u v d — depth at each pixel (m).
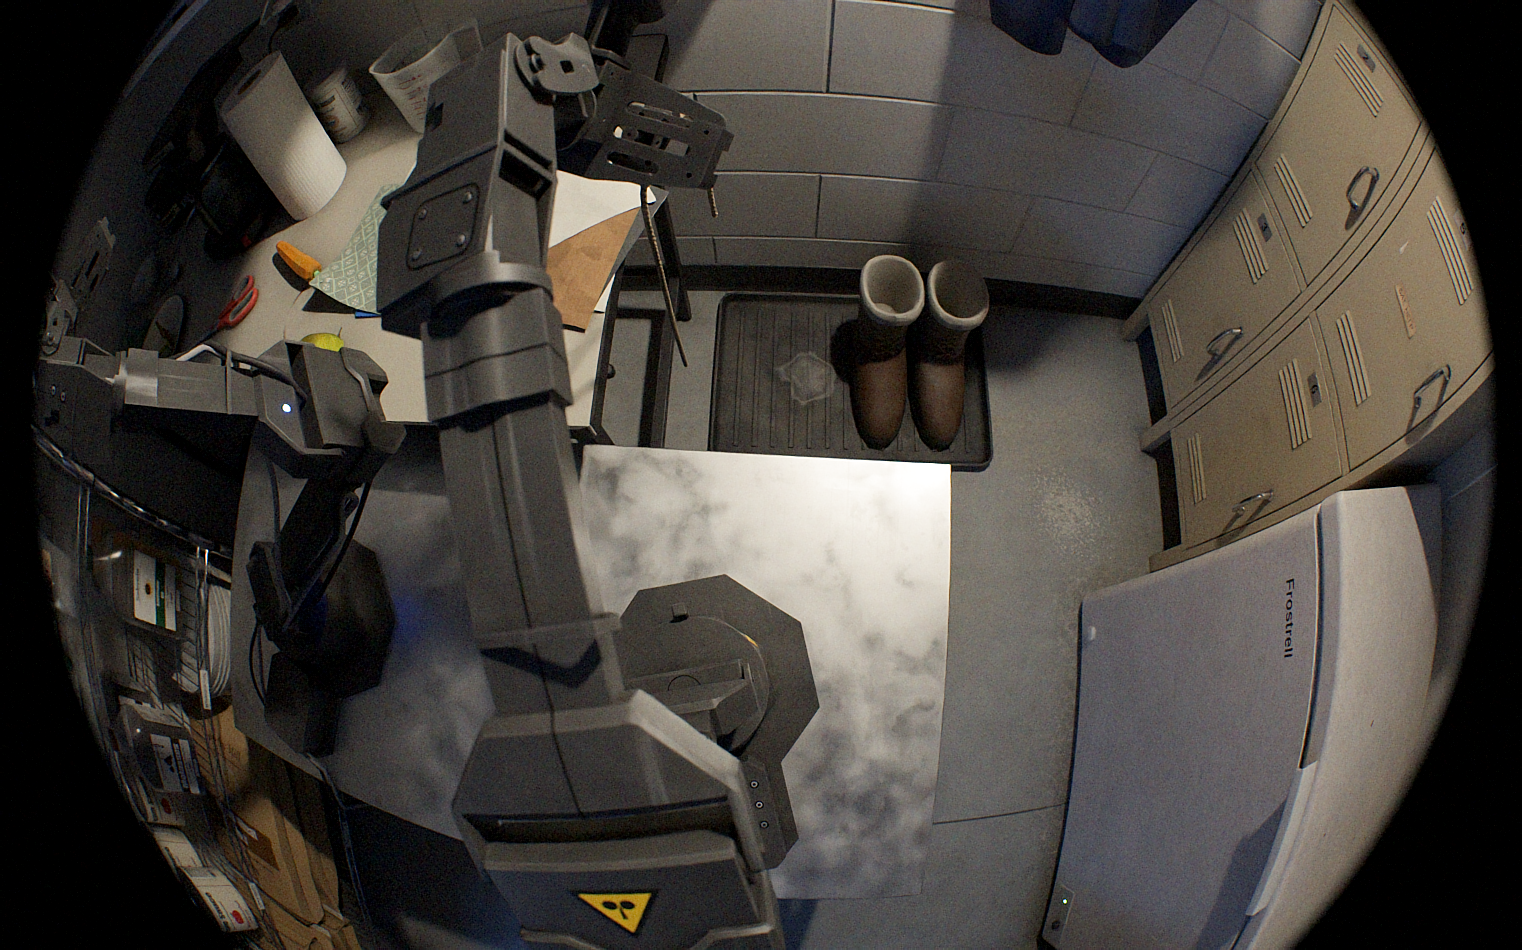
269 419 0.313
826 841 0.553
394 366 0.617
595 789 0.175
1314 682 0.453
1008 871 1.071
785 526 0.657
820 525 0.657
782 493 0.667
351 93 0.683
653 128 0.318
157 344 0.594
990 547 1.308
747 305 1.483
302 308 0.649
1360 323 0.548
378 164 0.721
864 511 0.660
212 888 0.355
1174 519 1.312
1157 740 0.817
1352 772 0.339
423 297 0.202
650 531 0.657
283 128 0.541
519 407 0.198
